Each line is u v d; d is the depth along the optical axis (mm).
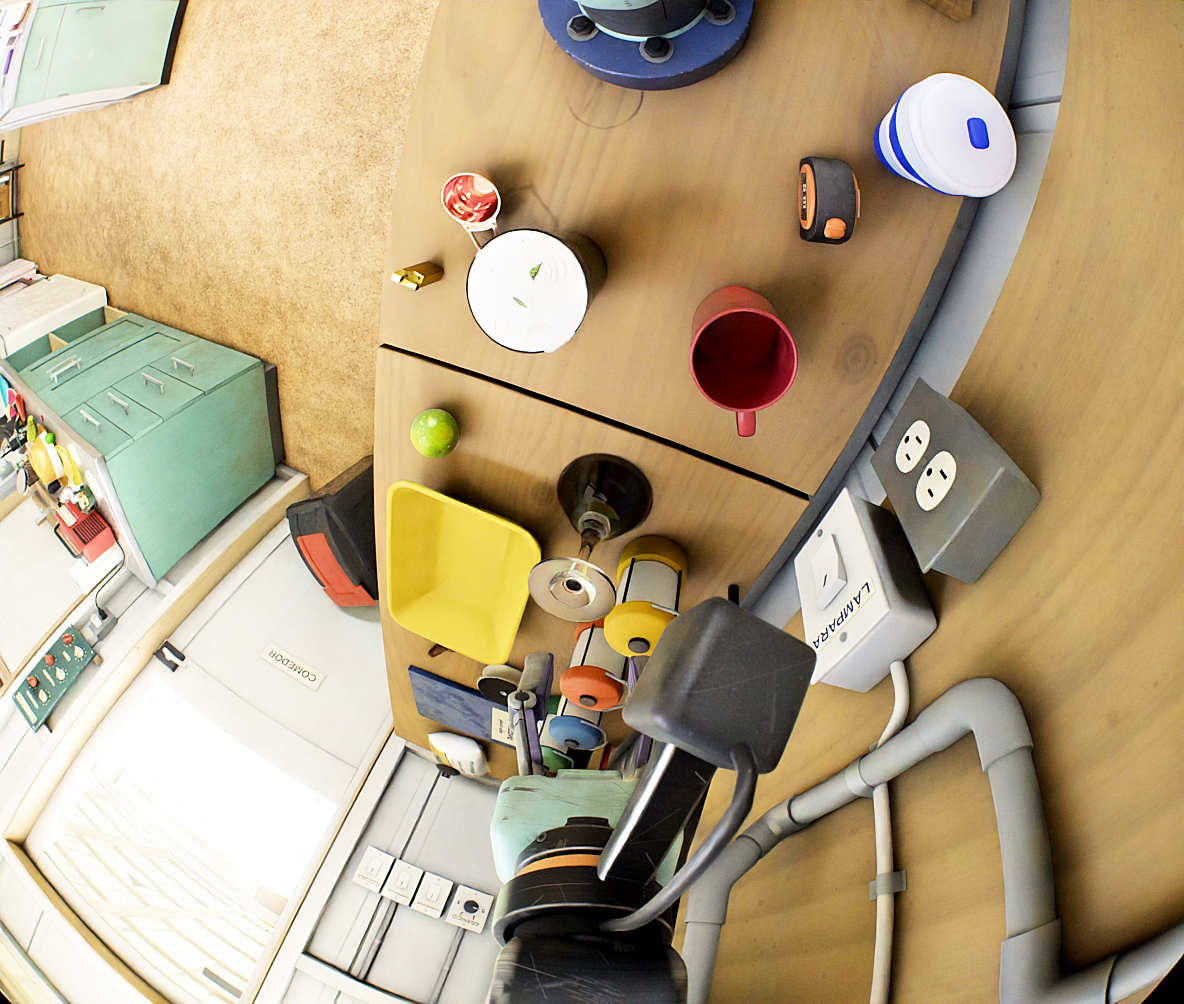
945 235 297
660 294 403
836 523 302
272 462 1840
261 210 1312
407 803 1098
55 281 1600
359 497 1495
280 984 498
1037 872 63
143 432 1074
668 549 528
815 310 373
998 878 87
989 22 156
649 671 80
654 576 495
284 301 1503
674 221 365
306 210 1288
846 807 213
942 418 214
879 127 259
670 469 497
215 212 1343
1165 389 82
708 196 345
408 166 382
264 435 1728
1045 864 64
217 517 1559
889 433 271
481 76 321
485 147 361
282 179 1234
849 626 239
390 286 458
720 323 400
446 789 1170
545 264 289
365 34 916
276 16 864
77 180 1324
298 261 1401
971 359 245
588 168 355
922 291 331
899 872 141
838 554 281
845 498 300
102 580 1161
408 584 661
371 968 662
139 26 619
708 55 245
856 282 348
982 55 183
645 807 74
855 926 141
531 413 502
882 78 240
